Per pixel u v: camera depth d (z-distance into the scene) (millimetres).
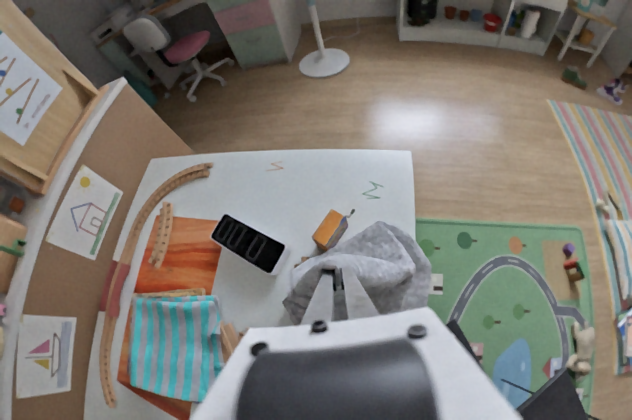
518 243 825
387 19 1633
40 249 352
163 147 719
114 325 448
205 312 394
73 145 435
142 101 606
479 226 899
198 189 552
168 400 358
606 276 633
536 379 590
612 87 884
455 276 847
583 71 1085
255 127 1426
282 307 399
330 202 461
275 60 1672
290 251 438
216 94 1703
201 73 1707
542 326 666
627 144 796
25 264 315
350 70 1476
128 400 368
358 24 1730
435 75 1310
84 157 454
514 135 1027
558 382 211
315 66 1516
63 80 406
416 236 950
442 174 1038
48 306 356
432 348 52
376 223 381
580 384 507
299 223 457
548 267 747
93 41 1536
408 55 1440
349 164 487
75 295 430
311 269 195
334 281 160
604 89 919
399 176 452
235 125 1480
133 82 1635
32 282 326
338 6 1612
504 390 615
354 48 1585
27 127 342
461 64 1314
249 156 557
